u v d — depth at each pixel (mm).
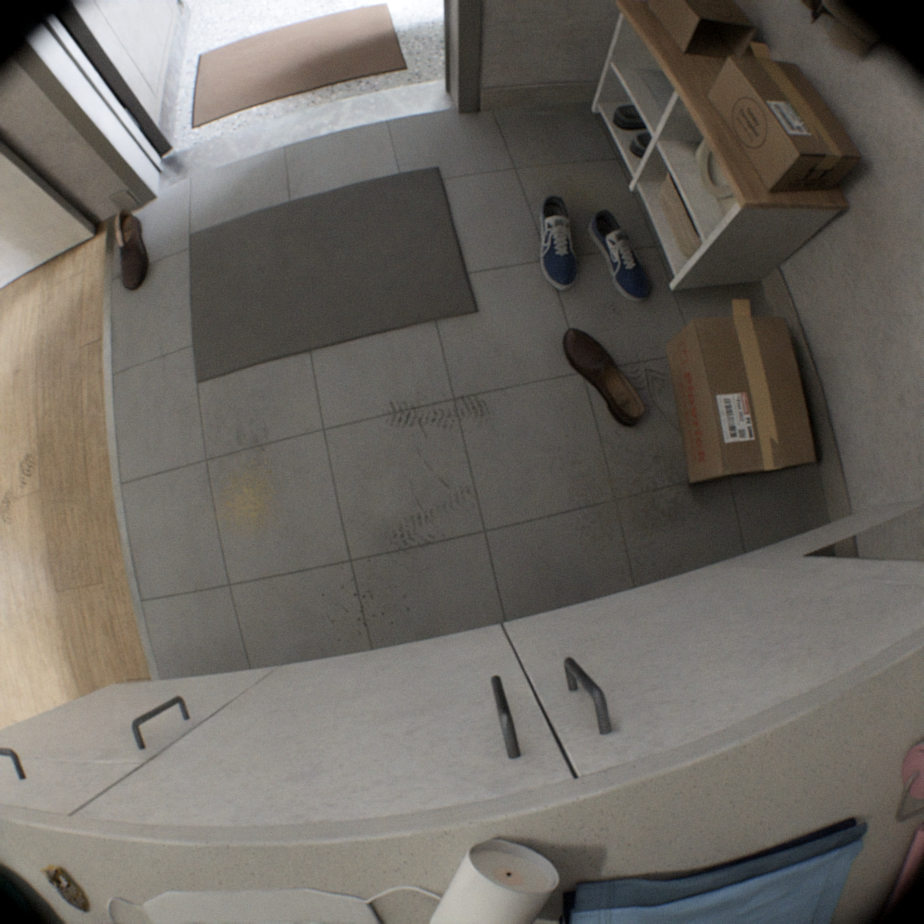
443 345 1242
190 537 1199
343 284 1254
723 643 510
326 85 1325
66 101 781
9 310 1266
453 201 1281
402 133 1306
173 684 908
